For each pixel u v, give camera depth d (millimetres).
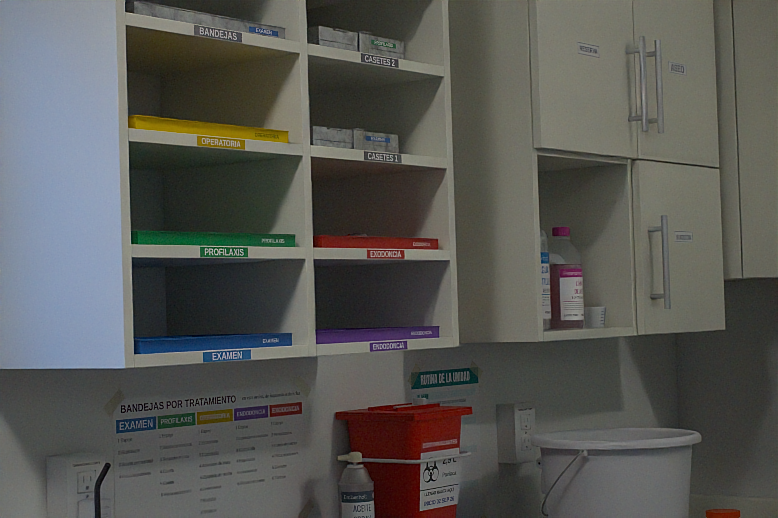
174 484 2411
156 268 2391
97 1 1997
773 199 3196
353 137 2405
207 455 2468
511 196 2734
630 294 2959
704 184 3166
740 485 3579
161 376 2401
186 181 2379
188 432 2439
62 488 2199
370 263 2548
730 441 3595
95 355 1994
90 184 2002
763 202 3208
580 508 2793
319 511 2671
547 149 2738
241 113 2314
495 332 2751
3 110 2103
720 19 3268
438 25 2527
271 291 2277
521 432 3080
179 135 2054
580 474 2787
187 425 2438
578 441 2773
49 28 2050
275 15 2276
